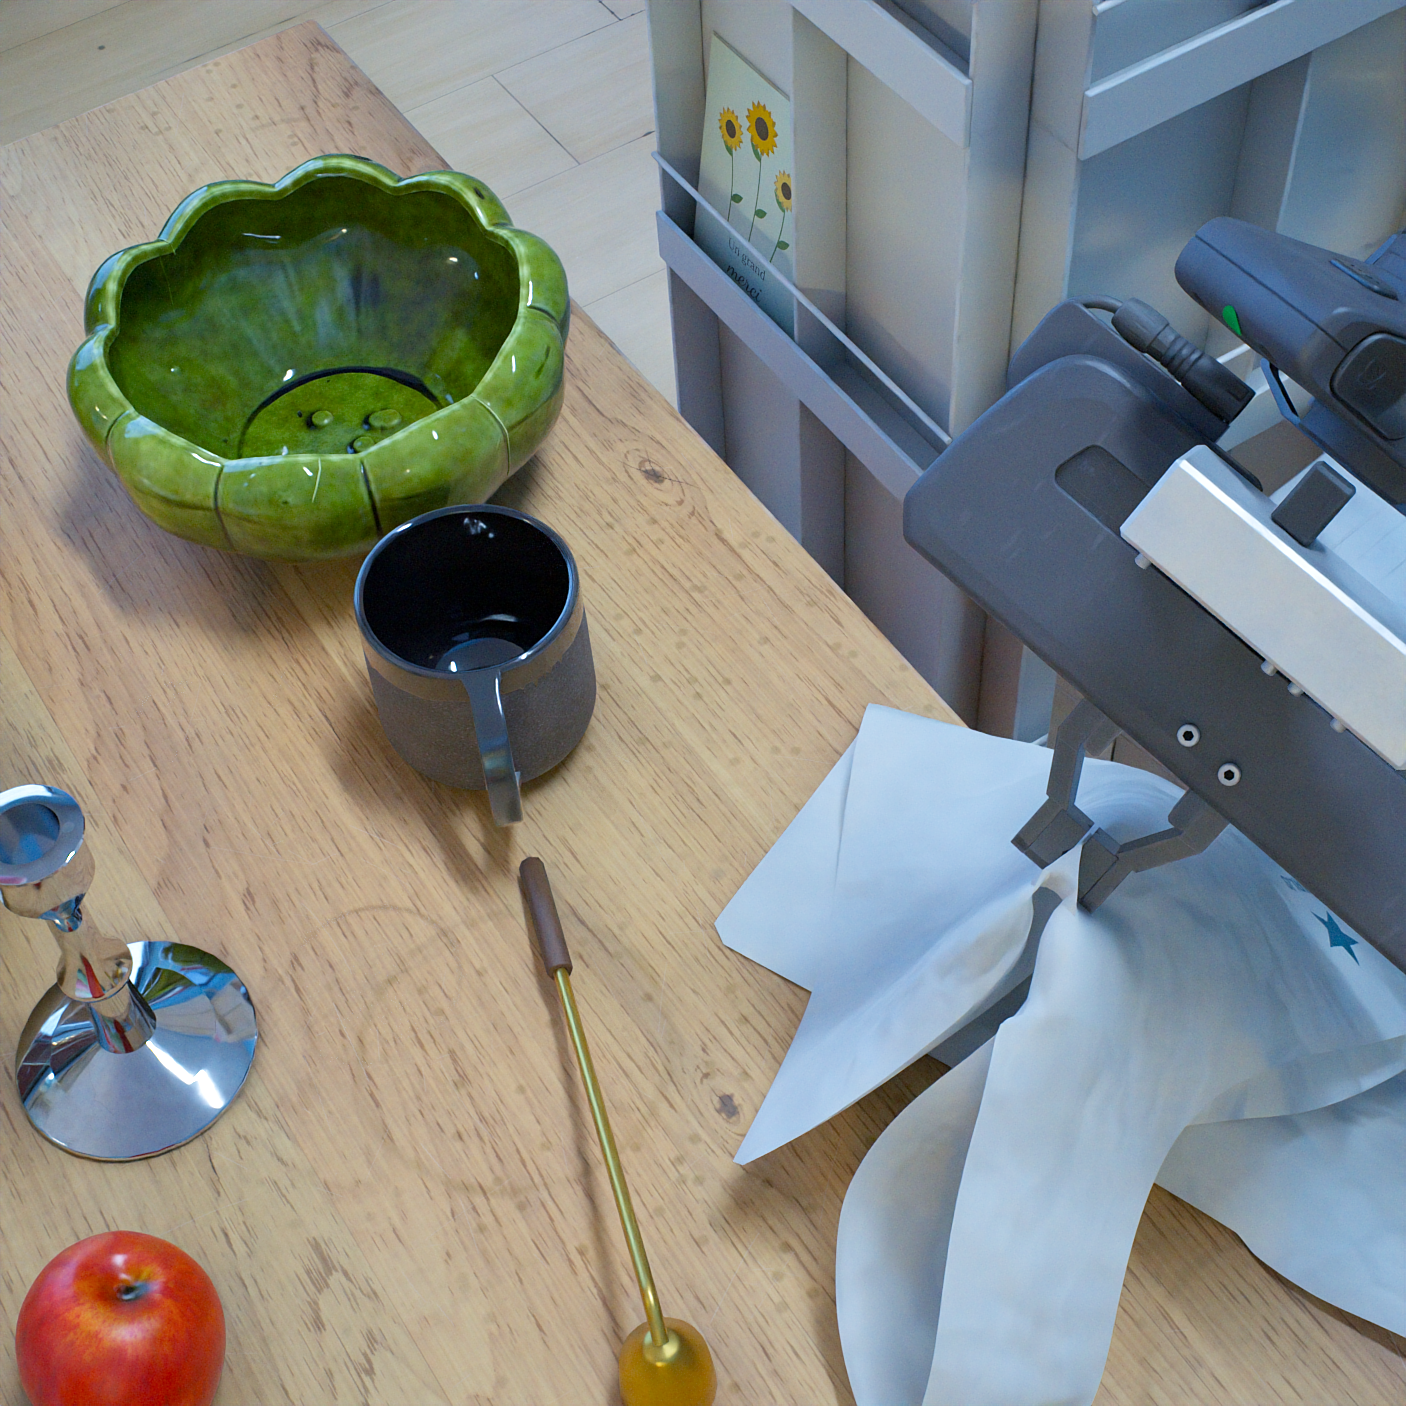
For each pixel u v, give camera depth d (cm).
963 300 99.3
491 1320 71.2
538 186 227.0
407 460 83.5
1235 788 58.1
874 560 129.5
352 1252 72.9
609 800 83.7
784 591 89.6
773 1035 77.1
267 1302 72.0
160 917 81.5
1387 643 51.2
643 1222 73.1
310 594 90.9
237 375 96.6
